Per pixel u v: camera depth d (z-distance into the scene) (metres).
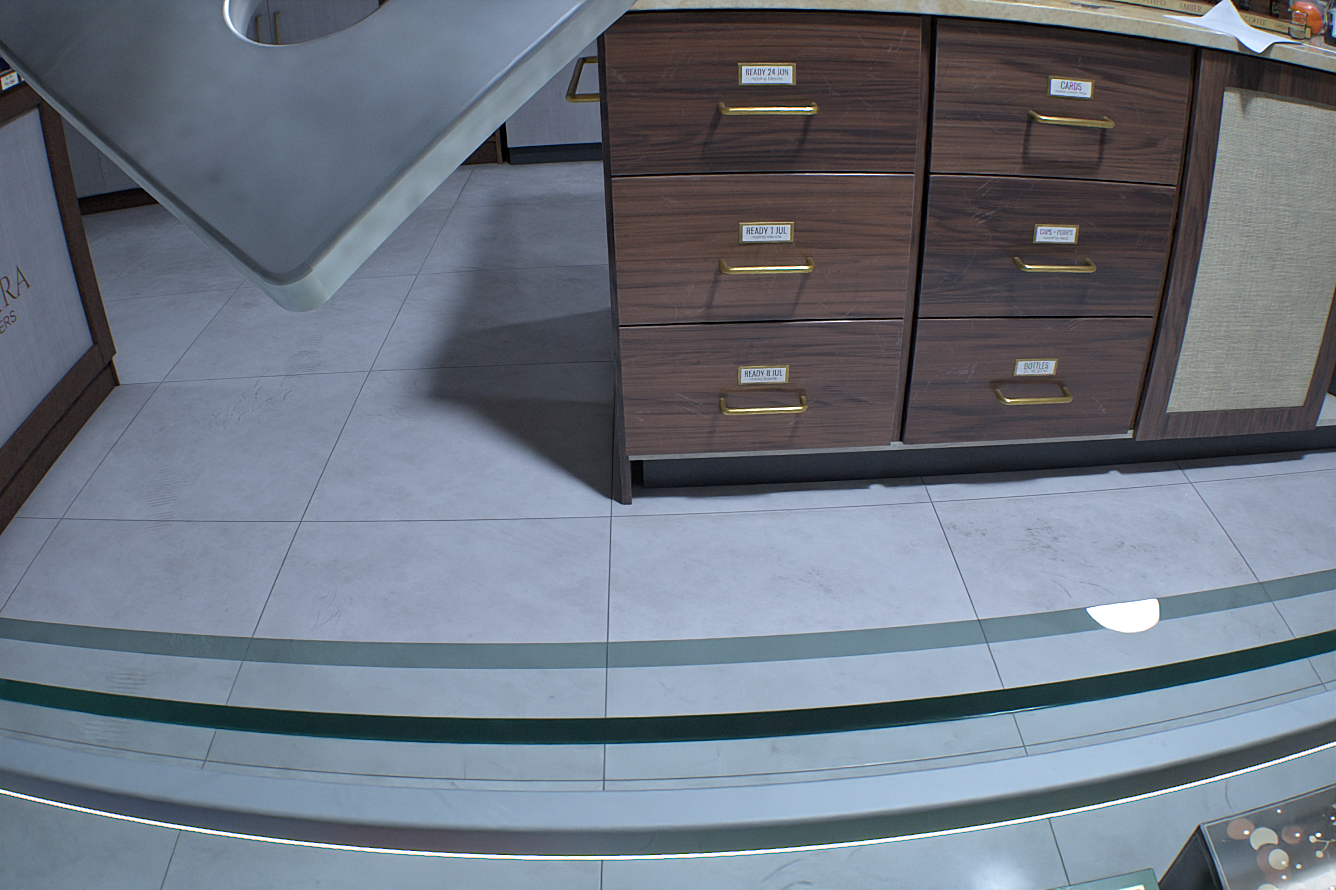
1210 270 1.493
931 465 1.785
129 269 3.044
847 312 1.543
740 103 1.365
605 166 1.437
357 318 2.534
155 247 3.222
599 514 1.746
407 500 1.803
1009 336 1.563
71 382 2.004
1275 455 1.774
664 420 1.650
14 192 1.749
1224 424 1.659
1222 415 1.648
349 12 3.295
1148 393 1.622
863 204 1.446
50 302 1.930
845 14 1.289
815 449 1.704
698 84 1.350
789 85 1.349
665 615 1.508
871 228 1.466
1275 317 1.538
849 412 1.642
